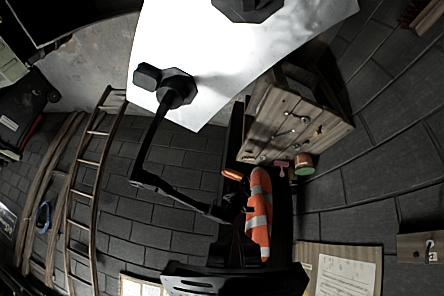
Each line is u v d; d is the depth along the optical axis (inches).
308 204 28.56
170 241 37.63
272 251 28.81
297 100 15.41
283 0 7.03
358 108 16.93
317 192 26.35
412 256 5.57
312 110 16.47
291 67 23.19
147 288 28.37
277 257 28.40
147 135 14.06
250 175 35.47
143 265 31.66
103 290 22.60
